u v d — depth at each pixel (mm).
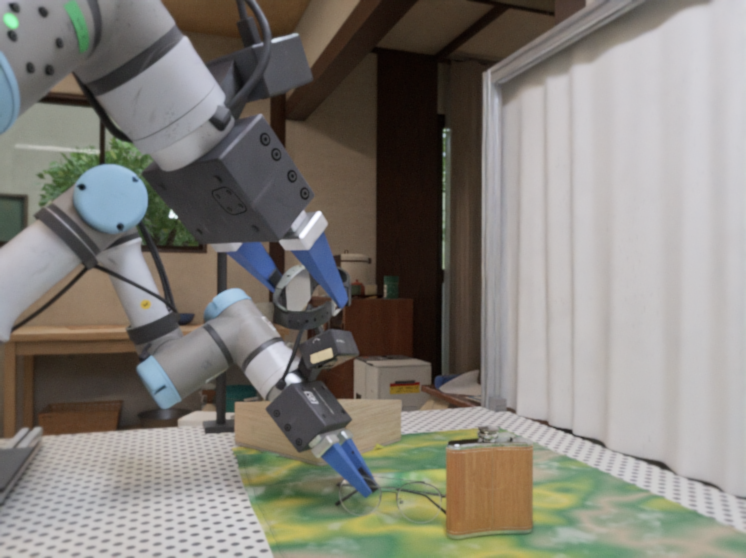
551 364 1162
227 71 396
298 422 701
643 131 949
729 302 790
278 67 401
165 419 3322
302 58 418
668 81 903
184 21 3623
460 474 636
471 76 4270
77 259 688
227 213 394
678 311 874
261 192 379
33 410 3463
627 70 982
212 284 3814
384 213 4187
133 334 804
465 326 4224
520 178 1259
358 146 4137
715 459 821
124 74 335
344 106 4105
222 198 384
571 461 920
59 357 3526
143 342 806
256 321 763
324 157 4057
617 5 941
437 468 882
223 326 751
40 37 267
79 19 291
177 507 725
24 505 728
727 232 795
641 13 955
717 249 818
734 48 792
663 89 915
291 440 701
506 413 1263
